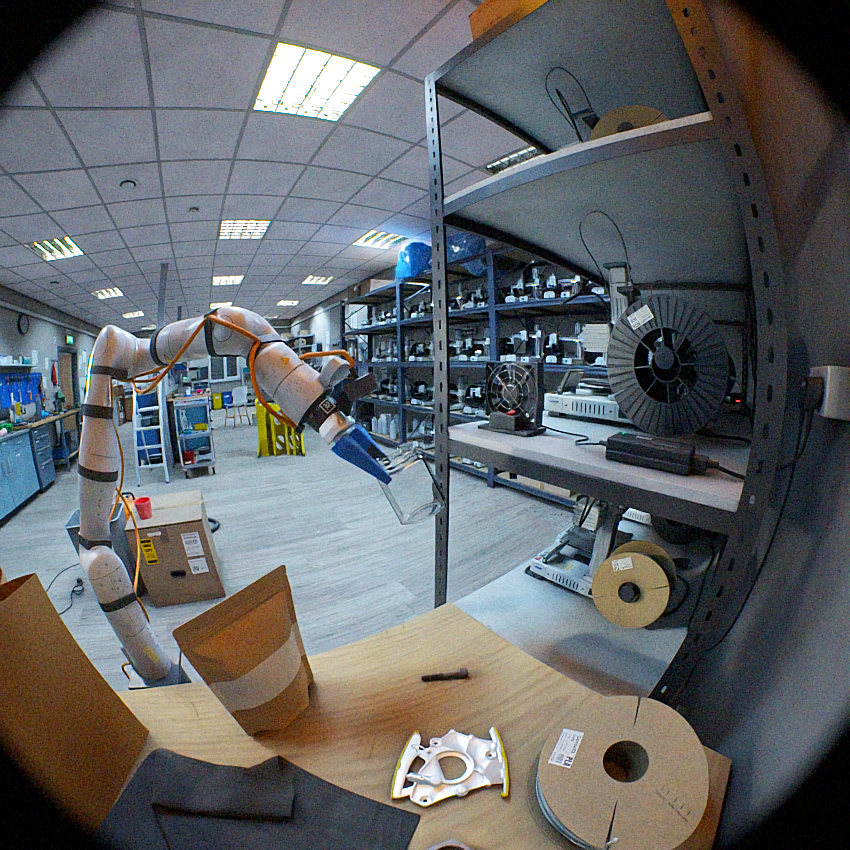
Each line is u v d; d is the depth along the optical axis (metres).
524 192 0.494
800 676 0.118
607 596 0.602
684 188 0.322
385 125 1.556
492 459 0.572
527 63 0.419
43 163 0.717
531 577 0.887
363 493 3.159
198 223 2.513
